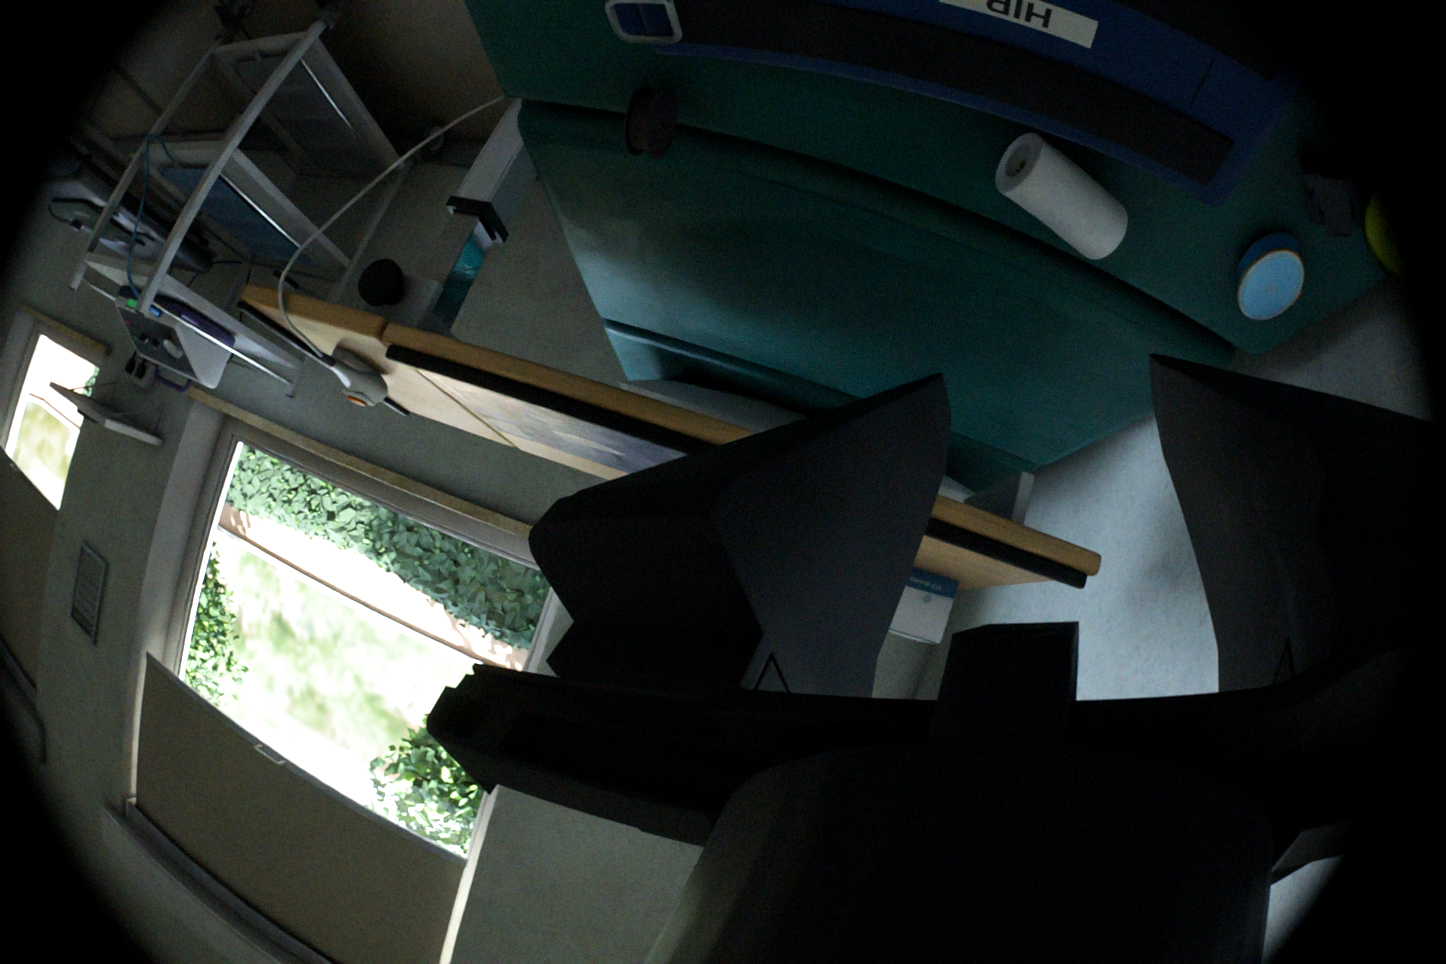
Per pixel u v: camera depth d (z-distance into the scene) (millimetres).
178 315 968
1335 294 269
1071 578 435
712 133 469
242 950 1241
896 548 108
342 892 1378
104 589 1485
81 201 965
